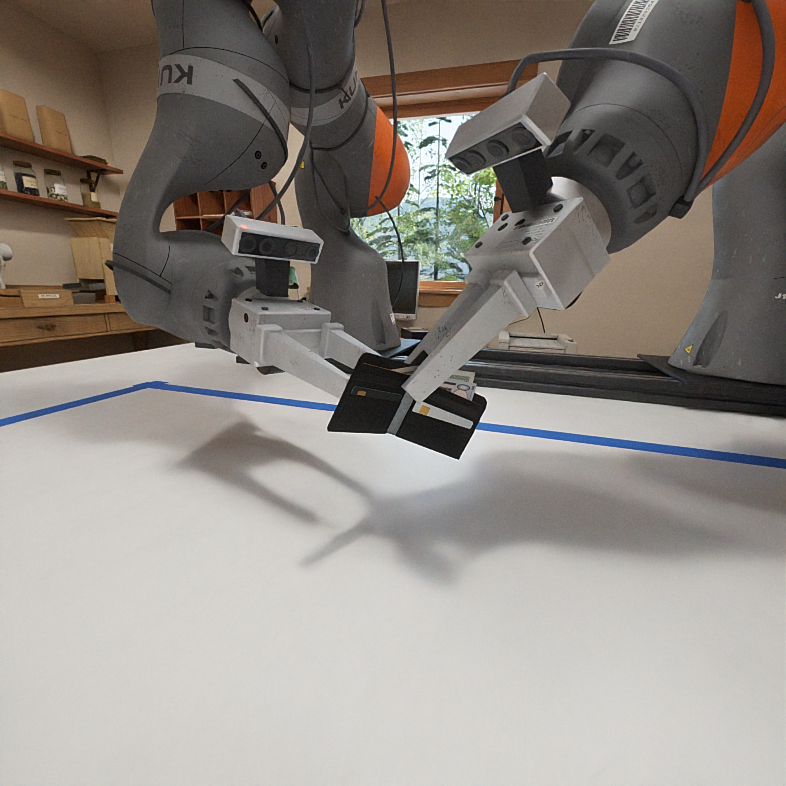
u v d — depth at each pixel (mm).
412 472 381
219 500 324
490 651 195
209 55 368
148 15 2113
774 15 227
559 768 148
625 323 2081
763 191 579
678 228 1911
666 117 236
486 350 898
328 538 279
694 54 233
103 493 330
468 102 2101
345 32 485
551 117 210
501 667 187
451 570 250
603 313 2096
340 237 786
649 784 144
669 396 630
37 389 634
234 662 186
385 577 243
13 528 281
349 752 151
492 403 620
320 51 489
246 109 391
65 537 273
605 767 148
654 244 1954
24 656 186
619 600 229
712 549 277
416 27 1980
